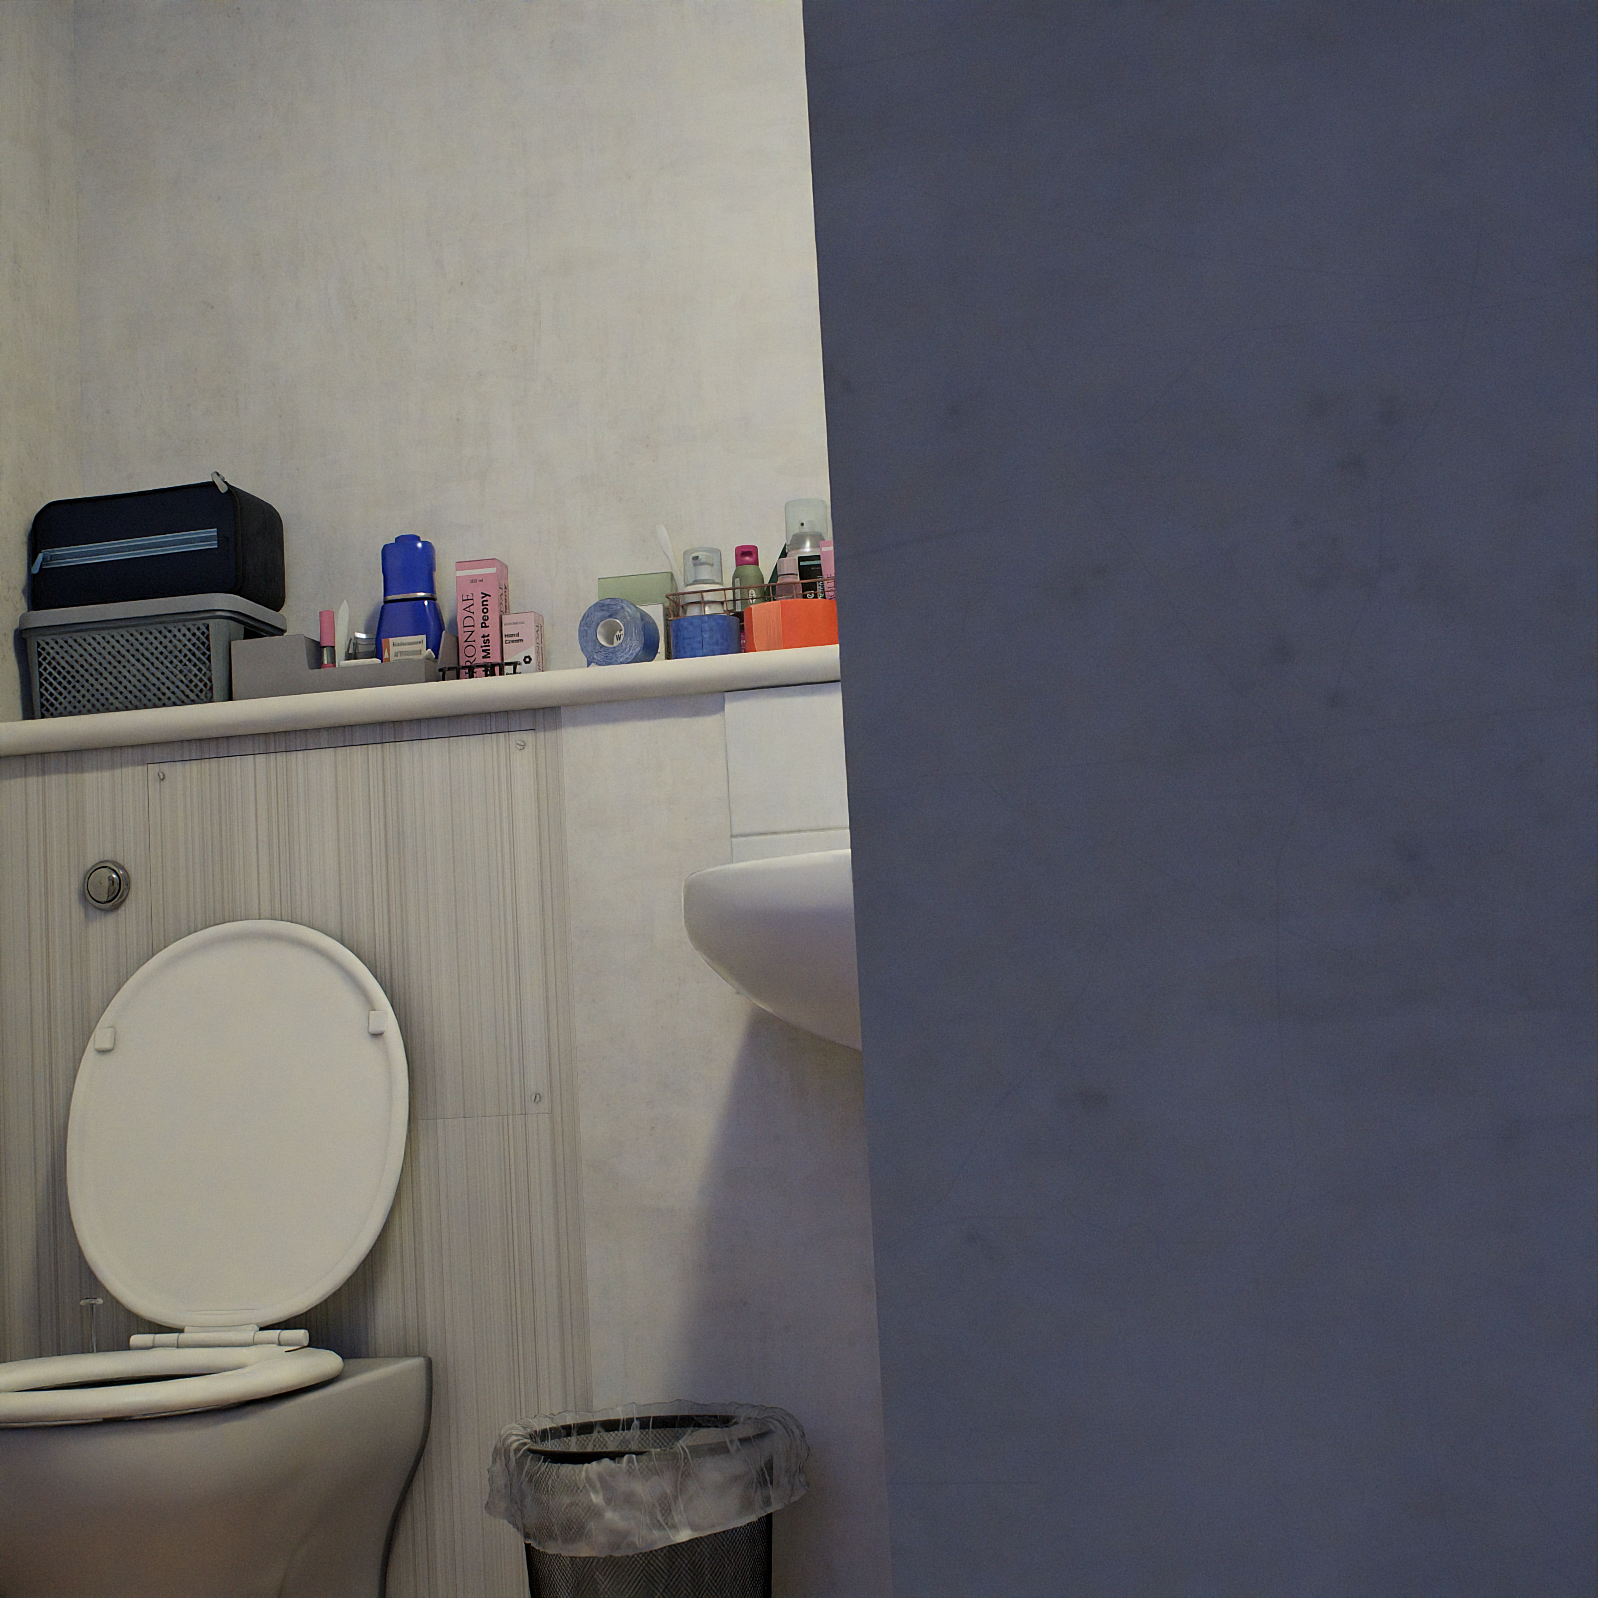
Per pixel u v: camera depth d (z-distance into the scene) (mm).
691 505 2902
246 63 3079
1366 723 229
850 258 250
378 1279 2621
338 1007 2631
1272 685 232
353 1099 2595
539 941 2617
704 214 2931
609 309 2946
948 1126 240
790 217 2908
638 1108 2577
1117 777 237
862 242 250
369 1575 2554
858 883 245
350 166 3035
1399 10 233
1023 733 240
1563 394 225
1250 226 237
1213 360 237
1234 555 235
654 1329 2552
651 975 2587
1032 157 245
